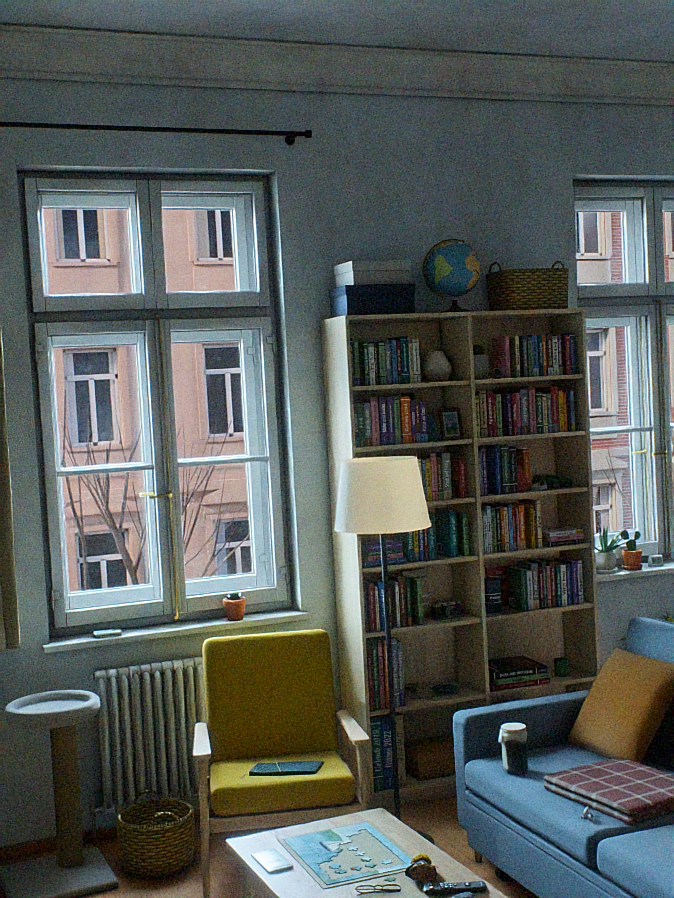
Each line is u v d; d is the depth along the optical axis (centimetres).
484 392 531.0
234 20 471.5
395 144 541.0
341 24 484.0
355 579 511.1
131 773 493.1
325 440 533.3
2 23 460.5
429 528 523.0
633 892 347.2
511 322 562.3
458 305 555.2
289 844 372.0
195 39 489.8
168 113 502.9
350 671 524.4
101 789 501.8
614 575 586.5
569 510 564.8
